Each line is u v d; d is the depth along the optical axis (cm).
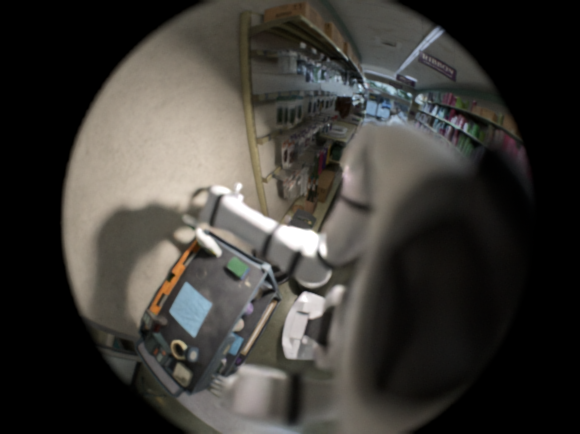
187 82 31.3
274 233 33.0
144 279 42.9
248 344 92.5
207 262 66.9
